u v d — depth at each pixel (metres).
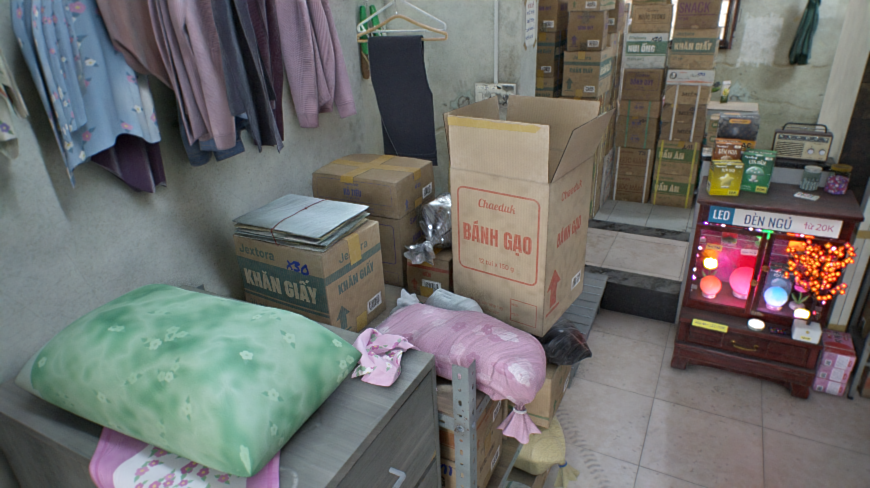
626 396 2.608
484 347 1.299
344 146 2.141
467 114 1.544
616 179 4.870
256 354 0.919
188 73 1.155
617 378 2.729
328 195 1.803
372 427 0.998
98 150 1.183
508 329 1.361
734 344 2.581
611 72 4.155
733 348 2.620
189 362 0.870
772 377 2.564
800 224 2.359
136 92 1.223
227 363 0.879
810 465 2.198
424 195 1.841
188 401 0.850
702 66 4.201
